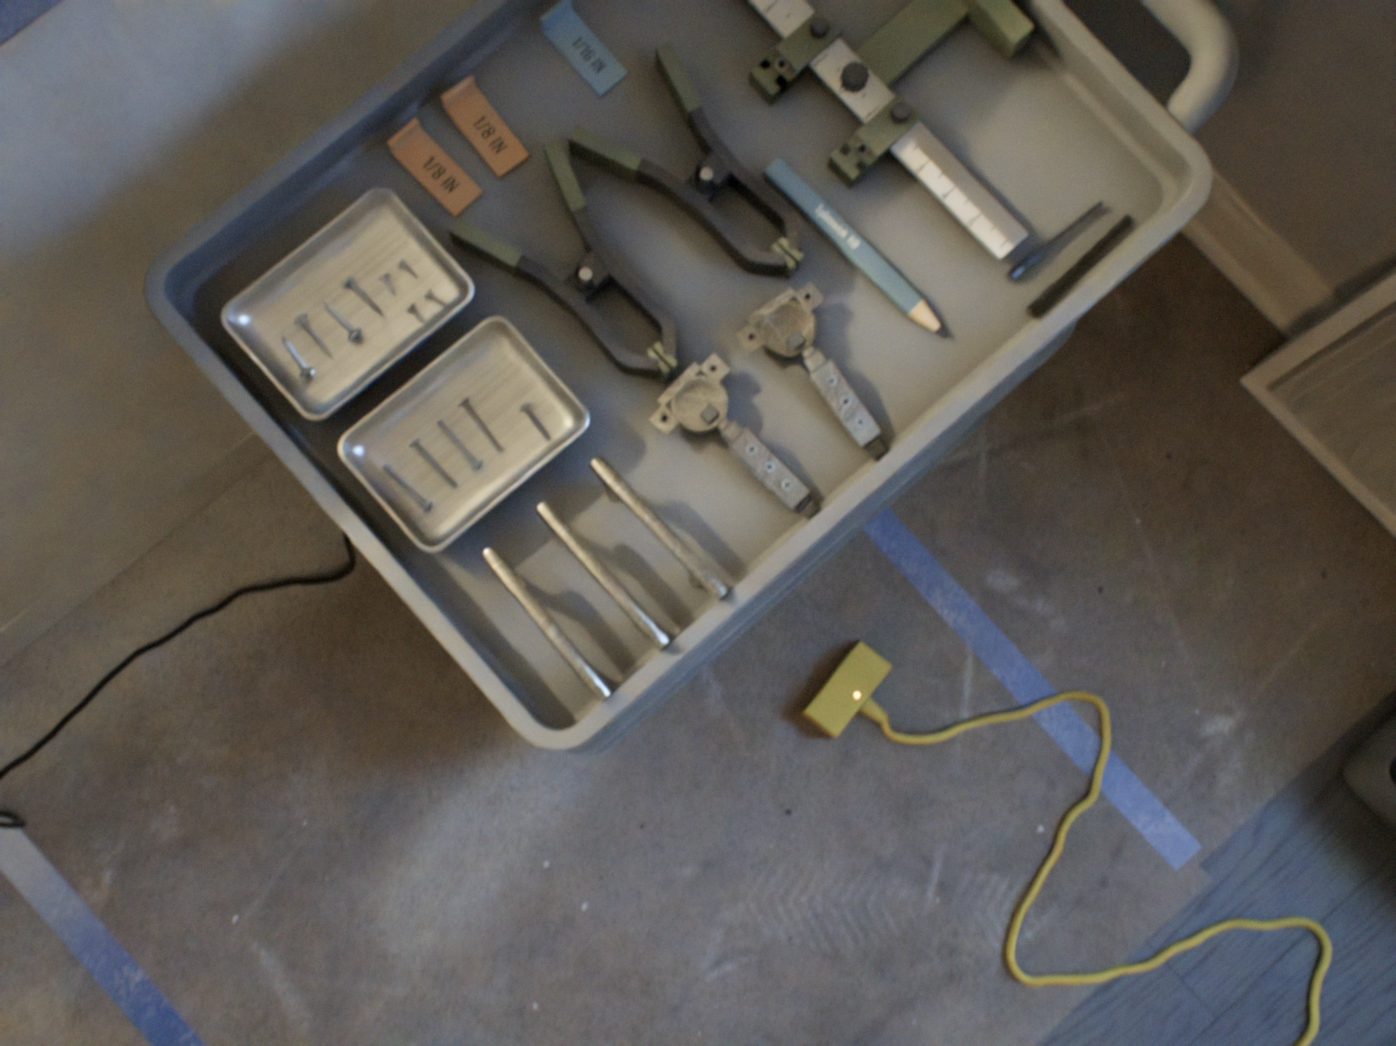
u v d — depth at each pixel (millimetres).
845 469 966
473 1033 1592
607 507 959
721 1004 1601
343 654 1648
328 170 985
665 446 966
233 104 1064
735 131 998
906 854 1628
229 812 1621
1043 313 983
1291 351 1615
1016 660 1661
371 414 941
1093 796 1633
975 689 1656
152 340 1265
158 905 1606
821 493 963
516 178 990
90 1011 1589
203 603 1654
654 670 914
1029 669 1660
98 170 1016
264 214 974
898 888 1623
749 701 1649
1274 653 1669
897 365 977
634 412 969
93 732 1631
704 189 973
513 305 978
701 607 950
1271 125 1529
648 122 998
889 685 1655
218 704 1638
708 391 969
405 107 991
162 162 1061
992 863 1629
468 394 962
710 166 972
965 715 1652
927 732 1648
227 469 1625
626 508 959
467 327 975
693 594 952
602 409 968
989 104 1004
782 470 953
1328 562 1685
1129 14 1586
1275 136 1536
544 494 959
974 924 1619
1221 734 1654
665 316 955
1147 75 1632
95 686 1633
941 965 1612
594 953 1606
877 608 1667
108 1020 1588
